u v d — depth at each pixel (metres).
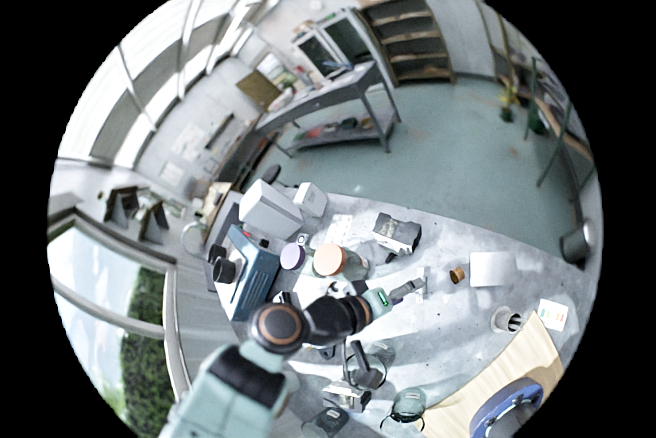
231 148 3.156
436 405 0.120
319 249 0.273
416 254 0.289
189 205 2.659
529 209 0.521
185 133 2.413
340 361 0.280
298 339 0.098
